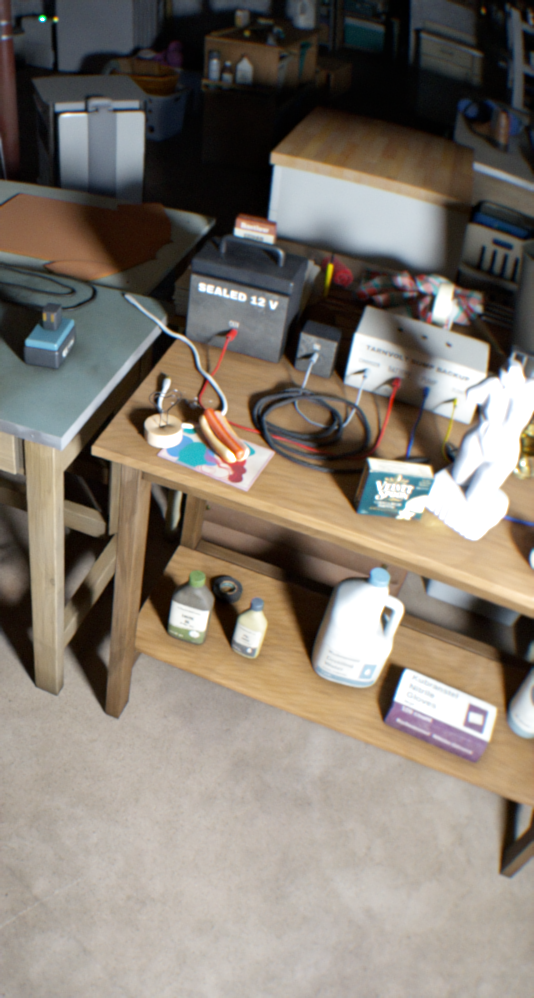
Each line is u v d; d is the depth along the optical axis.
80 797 1.841
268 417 1.410
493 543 1.159
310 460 1.321
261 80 4.149
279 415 1.412
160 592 1.980
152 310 1.697
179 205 4.225
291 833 1.730
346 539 1.212
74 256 2.026
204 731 1.941
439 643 1.803
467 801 1.726
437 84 5.204
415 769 1.807
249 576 1.997
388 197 2.153
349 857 1.671
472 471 1.167
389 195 2.147
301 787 1.810
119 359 1.564
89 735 1.958
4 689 2.070
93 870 1.711
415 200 2.109
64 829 1.786
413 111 5.936
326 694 1.734
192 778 1.853
